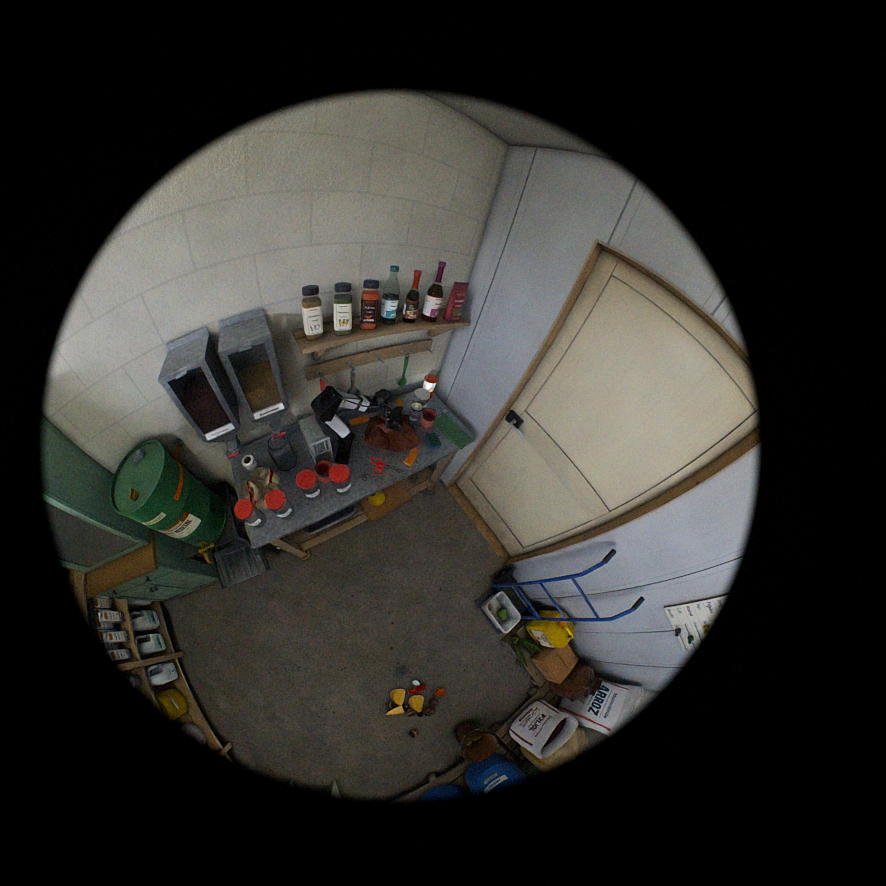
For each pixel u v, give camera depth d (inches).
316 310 25.16
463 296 35.50
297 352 34.00
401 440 48.99
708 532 12.86
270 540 33.84
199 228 11.32
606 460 33.07
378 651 47.99
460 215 25.44
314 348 27.94
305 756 21.47
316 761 20.95
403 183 18.02
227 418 27.07
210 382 21.26
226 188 9.48
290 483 40.72
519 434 47.52
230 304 21.20
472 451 62.76
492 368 45.89
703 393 13.51
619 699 18.74
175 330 18.22
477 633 53.27
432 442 49.81
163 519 22.32
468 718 34.77
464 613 57.21
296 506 38.35
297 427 46.83
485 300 39.13
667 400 19.44
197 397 22.03
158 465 22.26
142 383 18.84
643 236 10.29
